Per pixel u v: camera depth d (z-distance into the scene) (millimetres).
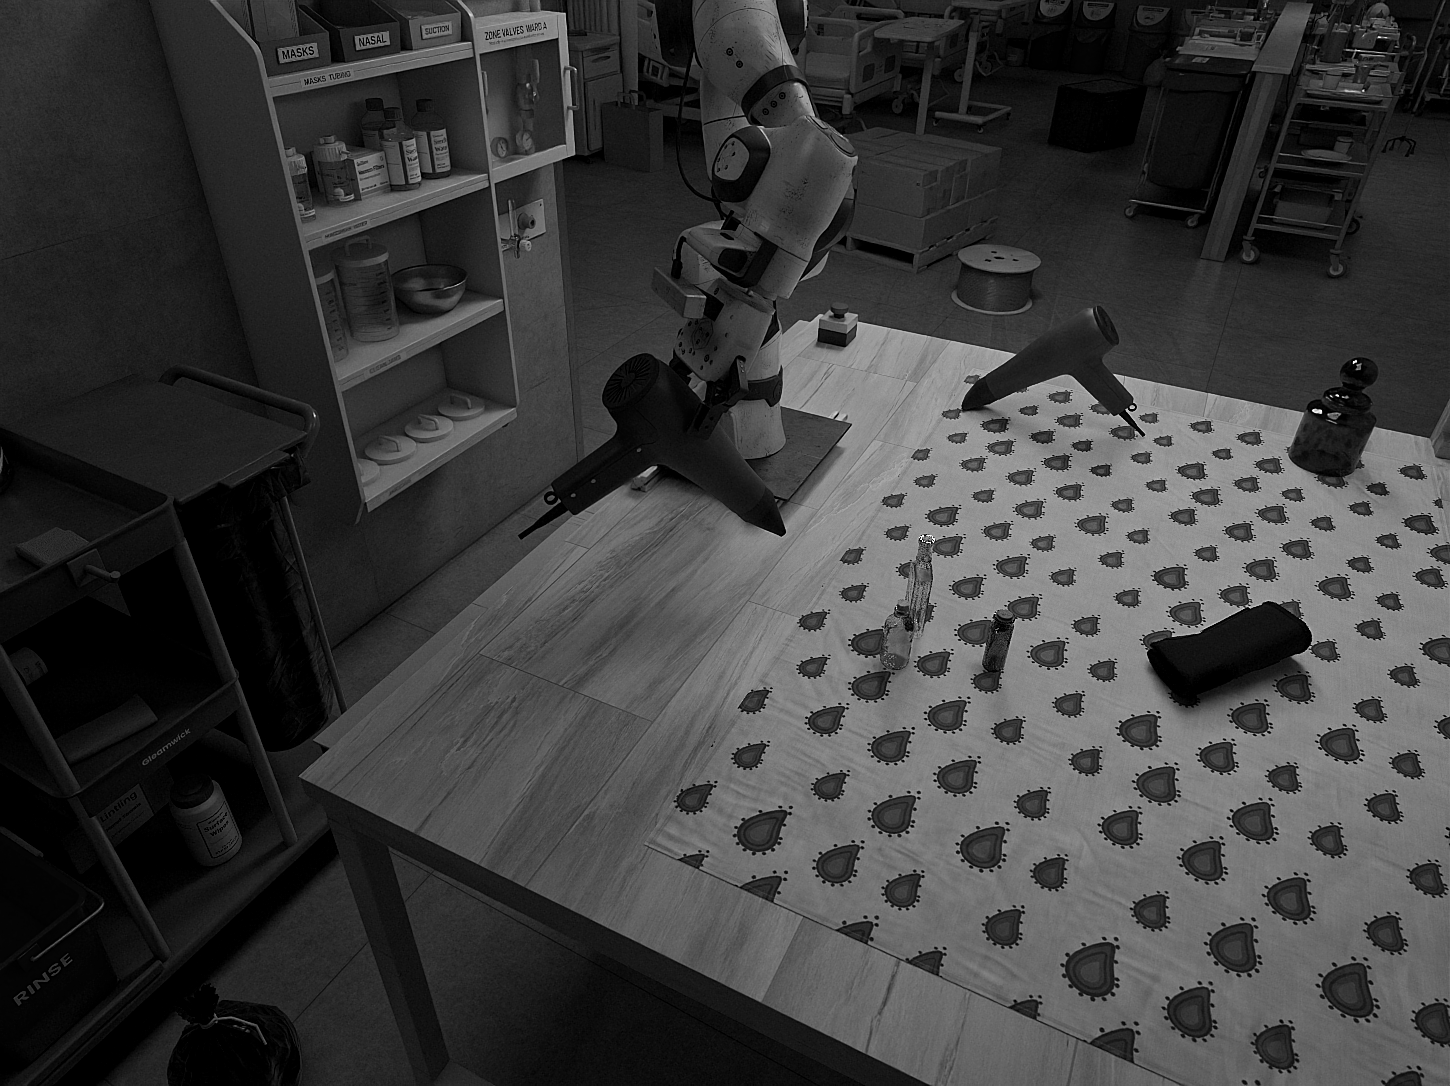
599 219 5828
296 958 1897
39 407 1778
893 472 1698
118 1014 1642
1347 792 1124
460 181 2220
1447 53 8774
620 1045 1771
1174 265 5362
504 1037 1778
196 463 1574
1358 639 1350
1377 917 989
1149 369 4231
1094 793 1115
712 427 1104
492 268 2427
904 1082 861
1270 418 1897
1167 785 1127
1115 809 1096
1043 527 1564
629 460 1129
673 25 1302
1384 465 1753
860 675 1269
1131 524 1577
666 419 1087
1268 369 4257
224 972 1870
